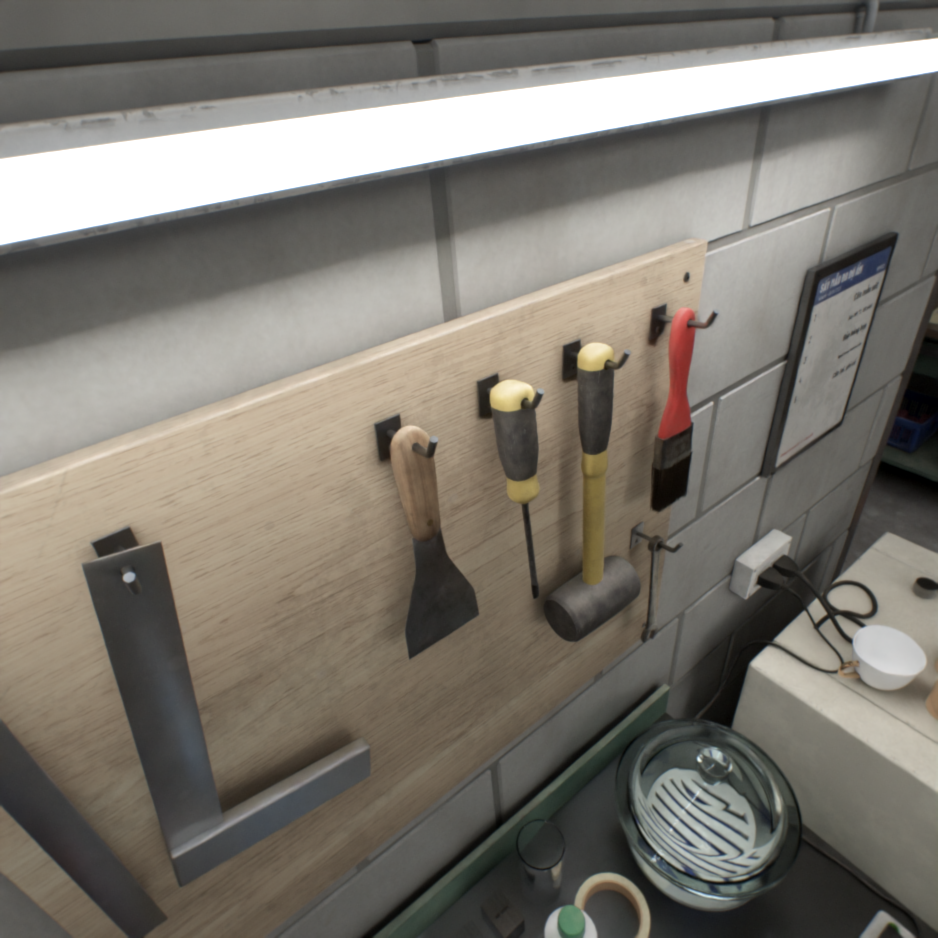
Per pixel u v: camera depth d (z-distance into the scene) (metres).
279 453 0.411
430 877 0.844
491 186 0.451
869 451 1.298
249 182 0.280
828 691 0.972
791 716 0.997
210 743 0.476
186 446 0.369
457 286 0.470
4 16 0.261
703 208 0.616
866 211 0.841
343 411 0.428
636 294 0.574
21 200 0.232
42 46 0.272
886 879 0.972
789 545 1.109
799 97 0.584
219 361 0.380
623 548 0.760
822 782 1.000
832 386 0.985
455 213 0.441
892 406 1.268
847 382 1.019
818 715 0.951
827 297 0.841
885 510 2.710
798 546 1.271
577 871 0.894
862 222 0.847
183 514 0.386
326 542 0.466
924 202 0.952
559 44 0.437
